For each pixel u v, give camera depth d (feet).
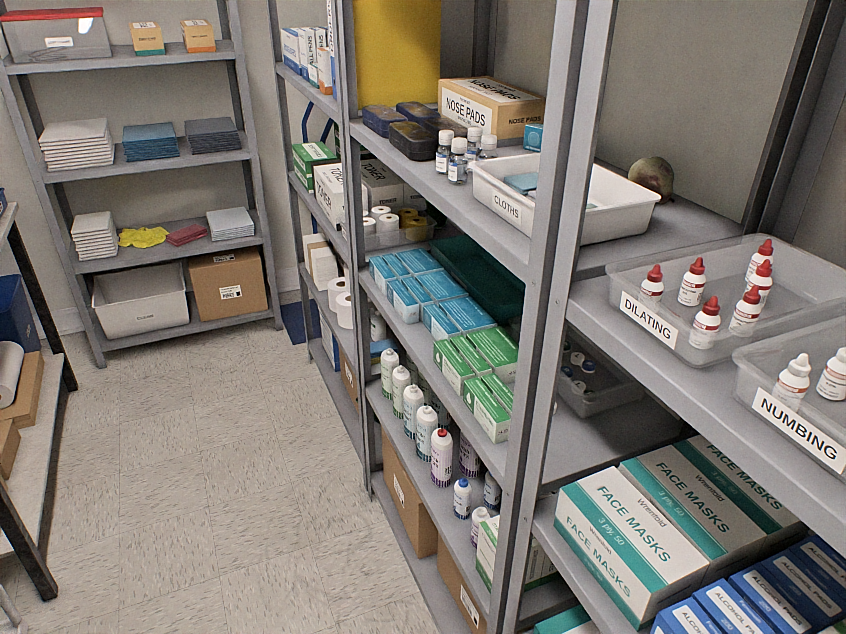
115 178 9.384
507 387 3.827
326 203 6.509
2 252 9.253
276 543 6.664
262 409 8.583
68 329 10.214
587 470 3.476
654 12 3.452
